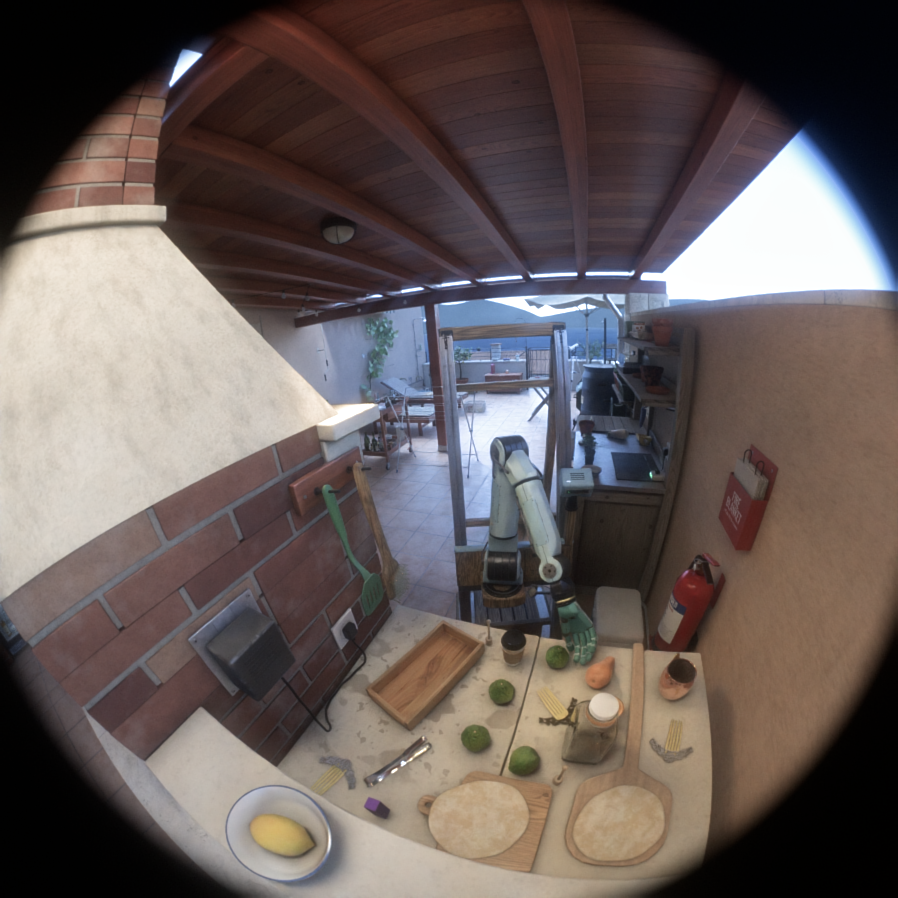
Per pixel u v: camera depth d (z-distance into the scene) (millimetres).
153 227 504
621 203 1629
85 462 310
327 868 193
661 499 1599
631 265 3027
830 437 416
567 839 356
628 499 1675
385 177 1413
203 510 457
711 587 869
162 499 392
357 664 846
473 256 3012
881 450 256
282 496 618
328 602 753
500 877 187
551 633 1411
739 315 822
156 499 383
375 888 174
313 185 1269
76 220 314
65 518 263
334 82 580
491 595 1157
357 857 215
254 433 566
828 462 421
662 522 1621
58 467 273
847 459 357
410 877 192
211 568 468
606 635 1399
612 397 3701
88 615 264
